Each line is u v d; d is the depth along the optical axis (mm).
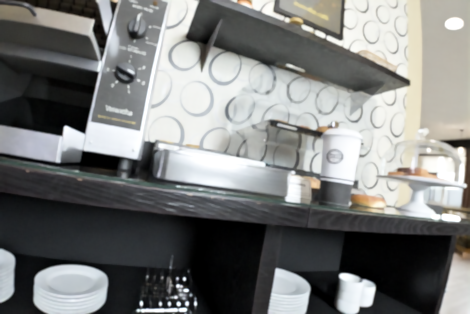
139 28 491
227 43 947
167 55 932
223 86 1004
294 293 662
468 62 2731
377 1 1323
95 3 398
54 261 748
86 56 468
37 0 386
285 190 462
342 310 722
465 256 3978
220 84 1000
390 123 1323
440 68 3088
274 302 648
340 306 729
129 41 499
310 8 1142
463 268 3294
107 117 485
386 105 1315
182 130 947
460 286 2461
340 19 1203
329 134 559
